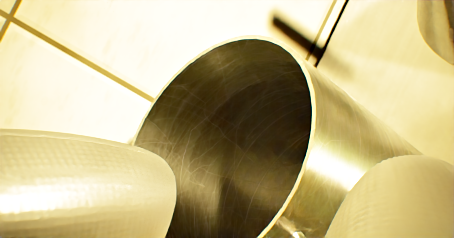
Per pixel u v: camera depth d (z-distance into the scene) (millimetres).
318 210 437
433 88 580
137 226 138
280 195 576
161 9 581
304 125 551
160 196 141
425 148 567
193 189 536
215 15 606
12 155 130
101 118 572
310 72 450
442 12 554
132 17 570
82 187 132
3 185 126
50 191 129
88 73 560
